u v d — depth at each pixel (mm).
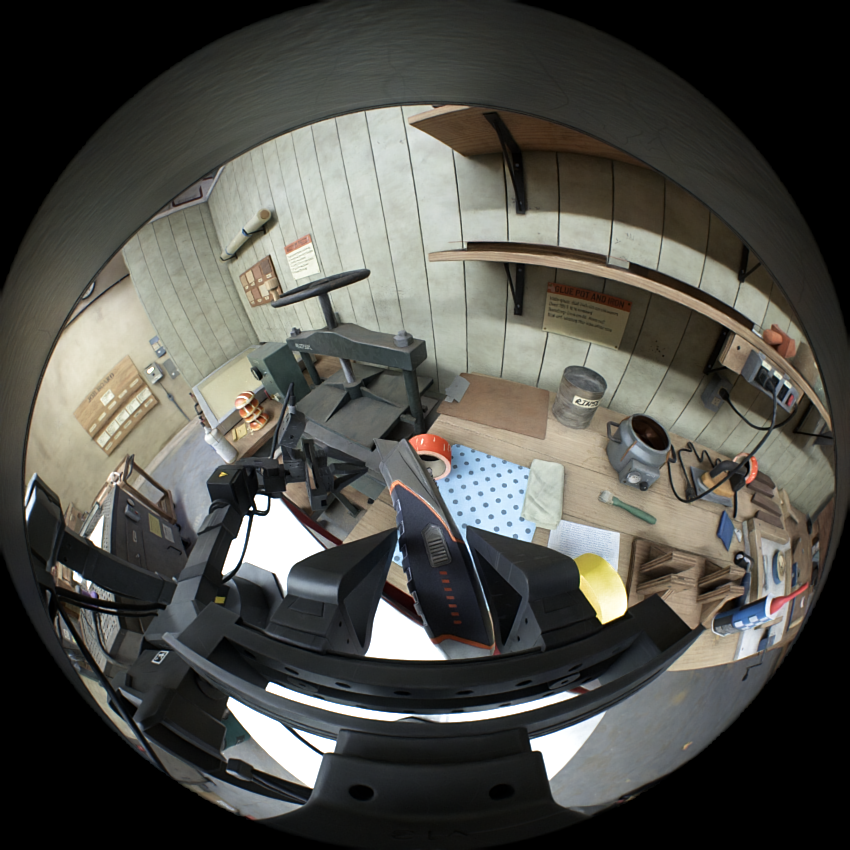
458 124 166
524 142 201
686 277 223
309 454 395
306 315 1124
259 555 364
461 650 72
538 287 501
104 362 977
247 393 753
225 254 945
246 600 241
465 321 704
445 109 126
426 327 804
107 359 1011
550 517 376
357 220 592
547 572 53
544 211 346
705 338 263
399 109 227
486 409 637
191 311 1098
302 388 907
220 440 634
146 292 697
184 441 2276
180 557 873
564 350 579
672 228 174
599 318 451
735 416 262
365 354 539
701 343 279
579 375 548
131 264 478
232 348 1543
